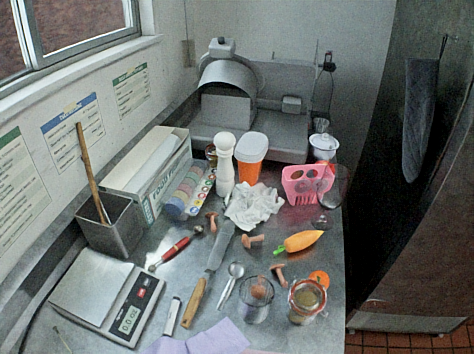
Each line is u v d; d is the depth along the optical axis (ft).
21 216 1.638
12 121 1.472
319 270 1.803
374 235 3.217
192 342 1.481
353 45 3.661
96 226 1.831
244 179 2.718
